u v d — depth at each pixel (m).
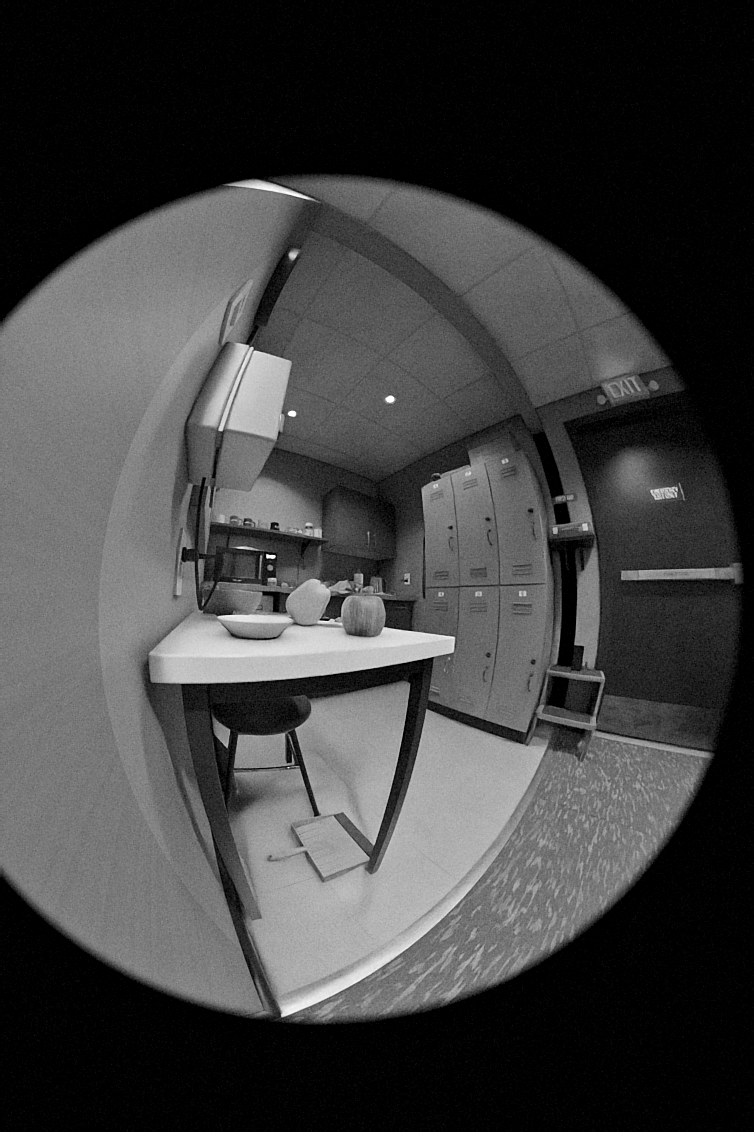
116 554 0.104
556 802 0.376
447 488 1.438
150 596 0.194
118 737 0.088
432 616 1.575
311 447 2.150
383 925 0.173
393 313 0.606
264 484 2.118
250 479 0.342
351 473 2.621
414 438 1.819
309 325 0.749
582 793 0.332
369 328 0.744
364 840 0.492
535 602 0.911
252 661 0.203
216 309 0.094
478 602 1.244
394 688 2.079
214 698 0.214
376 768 0.920
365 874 0.352
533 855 0.223
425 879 0.296
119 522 0.101
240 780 0.777
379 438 1.911
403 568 2.429
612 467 0.556
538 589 0.896
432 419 1.499
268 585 1.595
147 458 0.120
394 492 2.550
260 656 0.207
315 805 0.620
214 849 0.322
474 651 1.247
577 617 0.895
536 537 0.893
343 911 0.228
